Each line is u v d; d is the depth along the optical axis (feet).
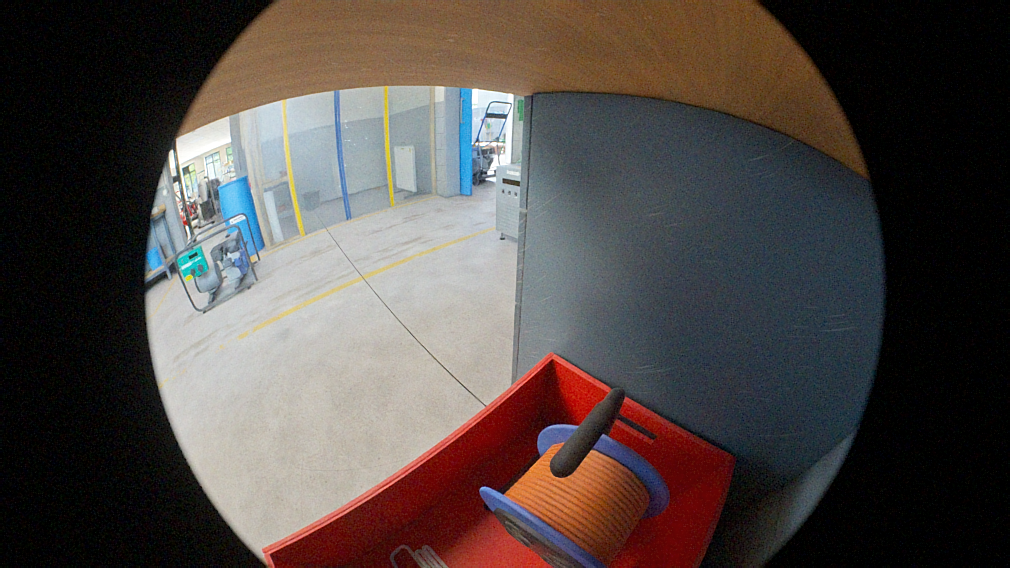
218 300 3.571
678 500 1.112
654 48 0.312
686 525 0.787
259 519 1.008
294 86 0.397
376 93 10.312
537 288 1.535
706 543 0.542
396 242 6.392
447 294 4.553
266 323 3.430
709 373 0.949
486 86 0.928
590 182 1.061
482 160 11.990
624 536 0.680
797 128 0.341
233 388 2.162
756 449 0.804
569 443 0.706
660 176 0.843
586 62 0.499
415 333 3.685
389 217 8.157
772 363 0.707
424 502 1.110
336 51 0.296
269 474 1.480
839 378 0.447
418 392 2.840
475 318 4.052
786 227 0.556
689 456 1.046
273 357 2.851
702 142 0.676
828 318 0.484
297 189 9.520
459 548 1.016
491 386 3.007
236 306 3.675
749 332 0.768
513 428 1.570
